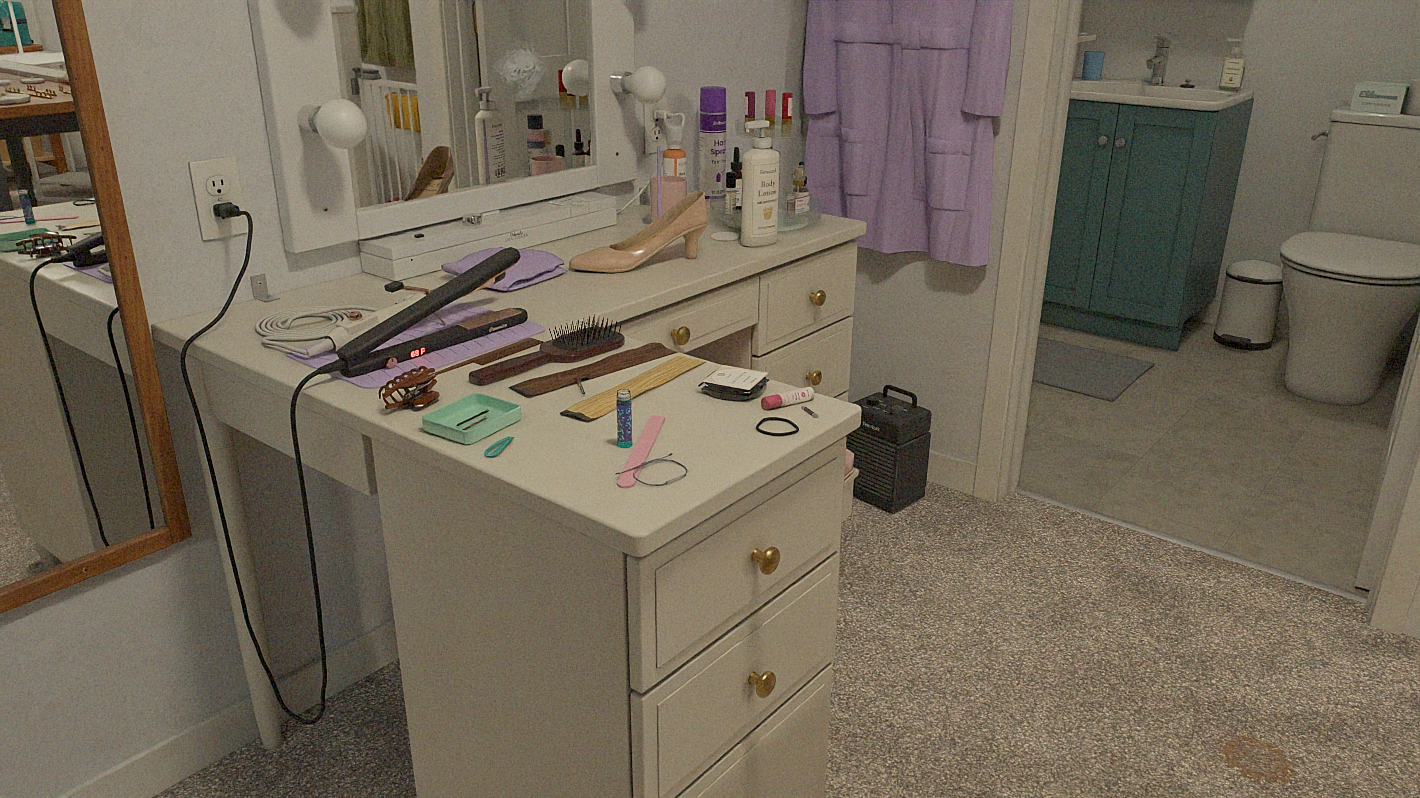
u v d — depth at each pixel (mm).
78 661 1568
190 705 1731
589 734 1153
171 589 1655
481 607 1214
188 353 1477
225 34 1511
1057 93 2306
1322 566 2382
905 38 2345
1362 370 3179
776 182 1931
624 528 997
